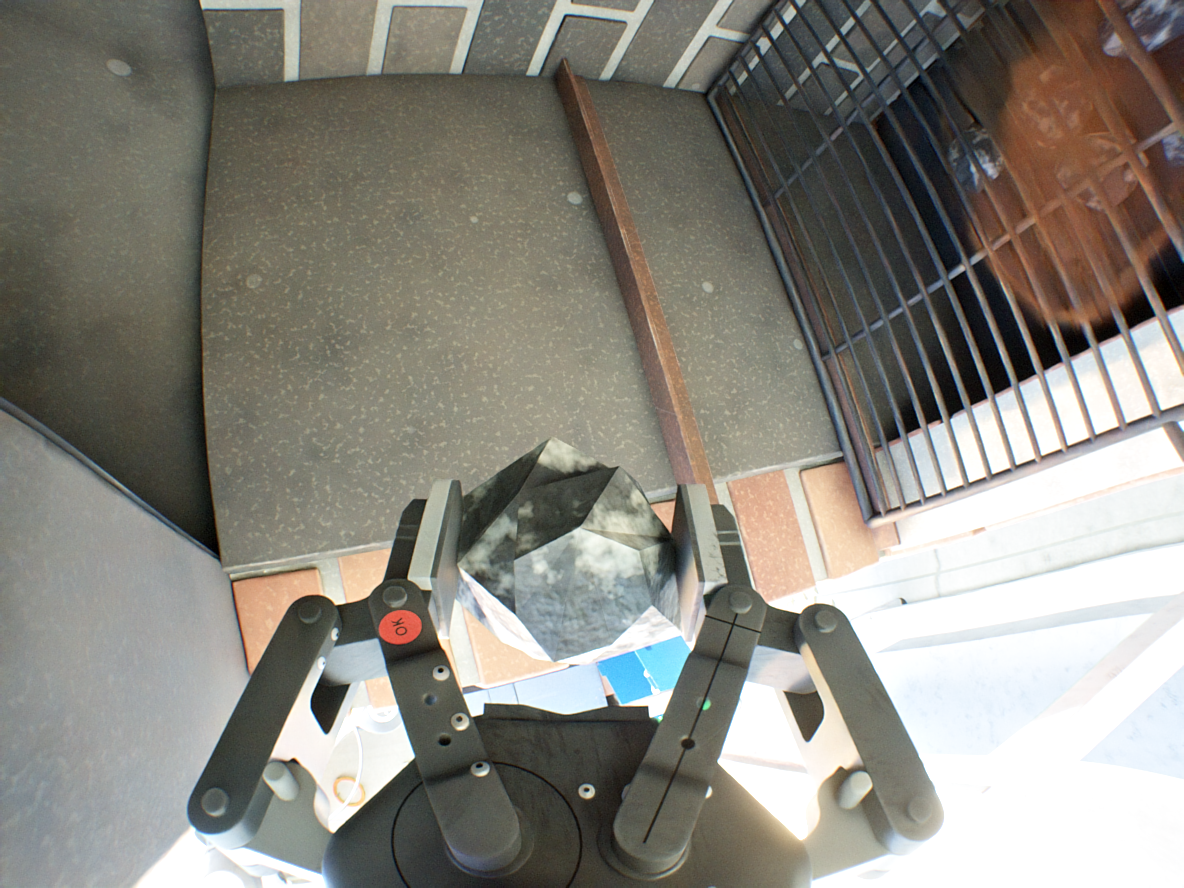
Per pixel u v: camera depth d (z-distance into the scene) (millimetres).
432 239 414
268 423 342
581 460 181
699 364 457
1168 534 890
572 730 111
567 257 446
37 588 100
